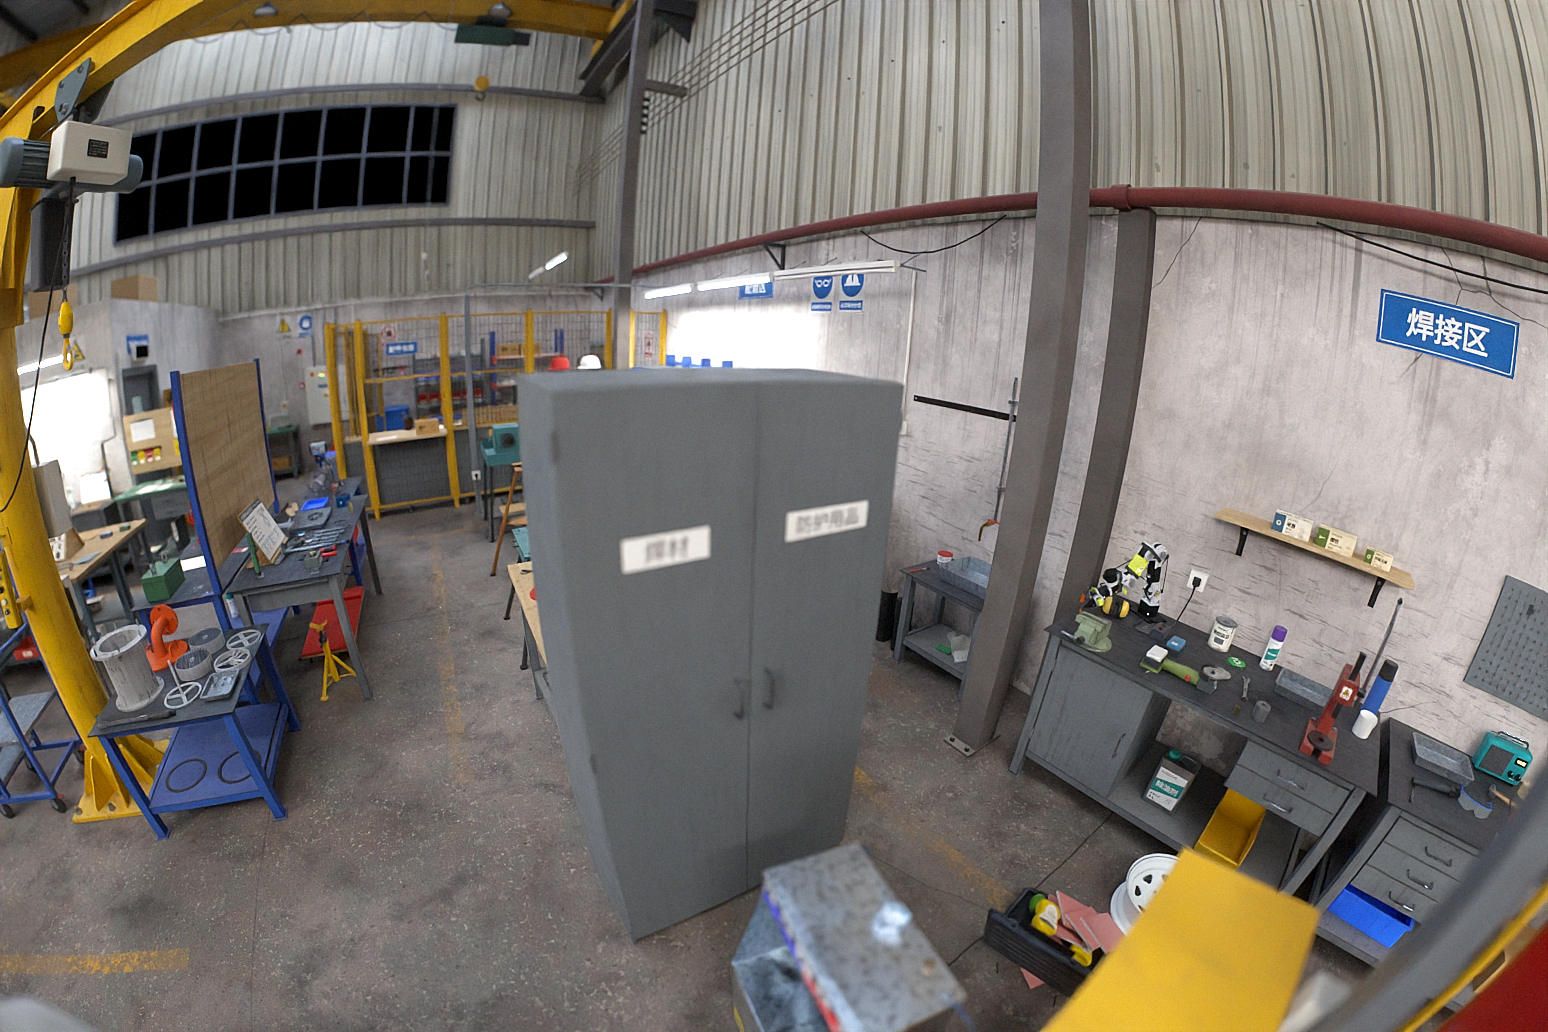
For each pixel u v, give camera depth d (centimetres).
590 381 105.1
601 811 127.4
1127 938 60.7
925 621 373.9
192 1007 70.9
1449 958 20.3
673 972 145.8
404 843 172.4
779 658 146.3
